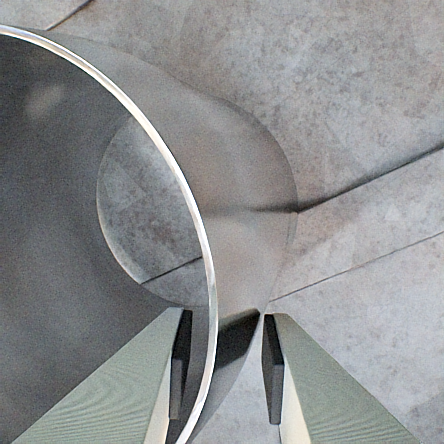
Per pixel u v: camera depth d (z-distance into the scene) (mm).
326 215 214
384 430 85
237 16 215
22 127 193
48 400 181
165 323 132
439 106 200
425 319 212
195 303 236
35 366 190
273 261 156
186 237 236
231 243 120
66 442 76
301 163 217
